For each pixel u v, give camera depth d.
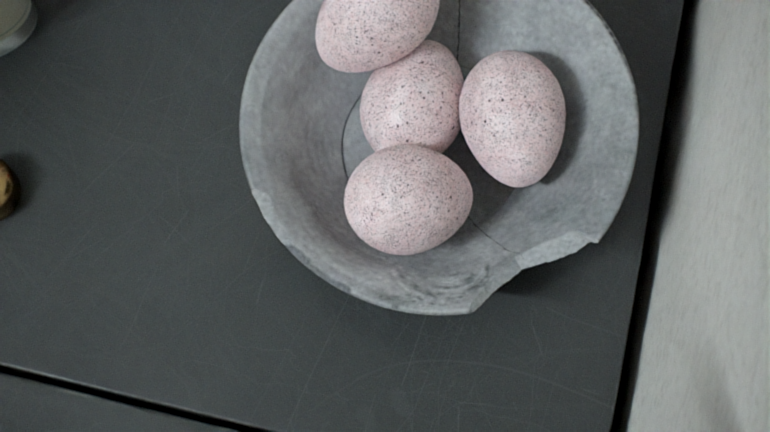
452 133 0.679
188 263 0.713
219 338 0.699
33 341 0.702
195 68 0.752
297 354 0.694
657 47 0.746
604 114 0.670
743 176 0.510
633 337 0.757
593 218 0.647
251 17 0.761
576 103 0.686
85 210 0.725
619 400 0.759
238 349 0.696
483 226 0.691
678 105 0.774
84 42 0.760
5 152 0.739
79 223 0.723
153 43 0.758
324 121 0.707
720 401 0.461
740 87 0.561
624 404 0.731
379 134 0.671
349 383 0.688
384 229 0.632
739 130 0.541
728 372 0.458
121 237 0.719
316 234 0.655
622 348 0.689
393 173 0.631
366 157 0.713
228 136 0.737
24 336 0.703
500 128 0.648
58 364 0.697
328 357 0.693
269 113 0.677
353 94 0.718
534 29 0.698
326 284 0.706
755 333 0.427
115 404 0.689
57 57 0.757
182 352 0.697
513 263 0.653
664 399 0.591
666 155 0.783
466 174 0.712
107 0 0.768
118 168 0.733
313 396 0.687
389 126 0.666
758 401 0.401
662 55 0.744
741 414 0.422
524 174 0.653
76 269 0.714
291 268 0.710
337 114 0.713
